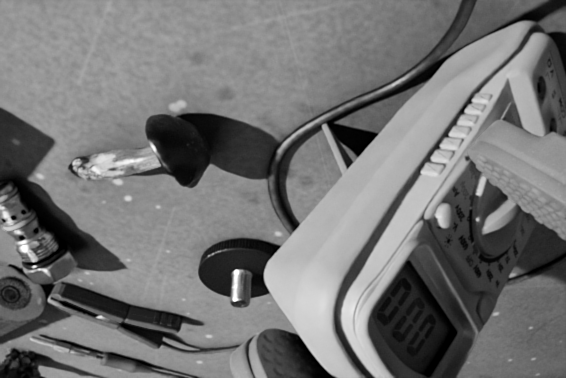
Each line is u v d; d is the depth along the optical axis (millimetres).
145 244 230
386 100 180
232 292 218
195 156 162
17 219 198
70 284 250
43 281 211
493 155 91
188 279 248
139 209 215
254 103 180
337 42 164
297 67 170
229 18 157
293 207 215
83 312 252
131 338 288
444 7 155
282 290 103
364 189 107
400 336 111
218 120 184
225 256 223
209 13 156
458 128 117
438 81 141
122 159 172
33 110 179
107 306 253
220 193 209
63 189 206
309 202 213
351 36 162
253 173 202
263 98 178
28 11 152
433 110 120
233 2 154
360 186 111
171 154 157
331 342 93
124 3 152
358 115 184
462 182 112
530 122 133
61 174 200
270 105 180
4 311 223
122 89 174
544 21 157
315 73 172
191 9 155
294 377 106
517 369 335
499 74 127
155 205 213
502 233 132
